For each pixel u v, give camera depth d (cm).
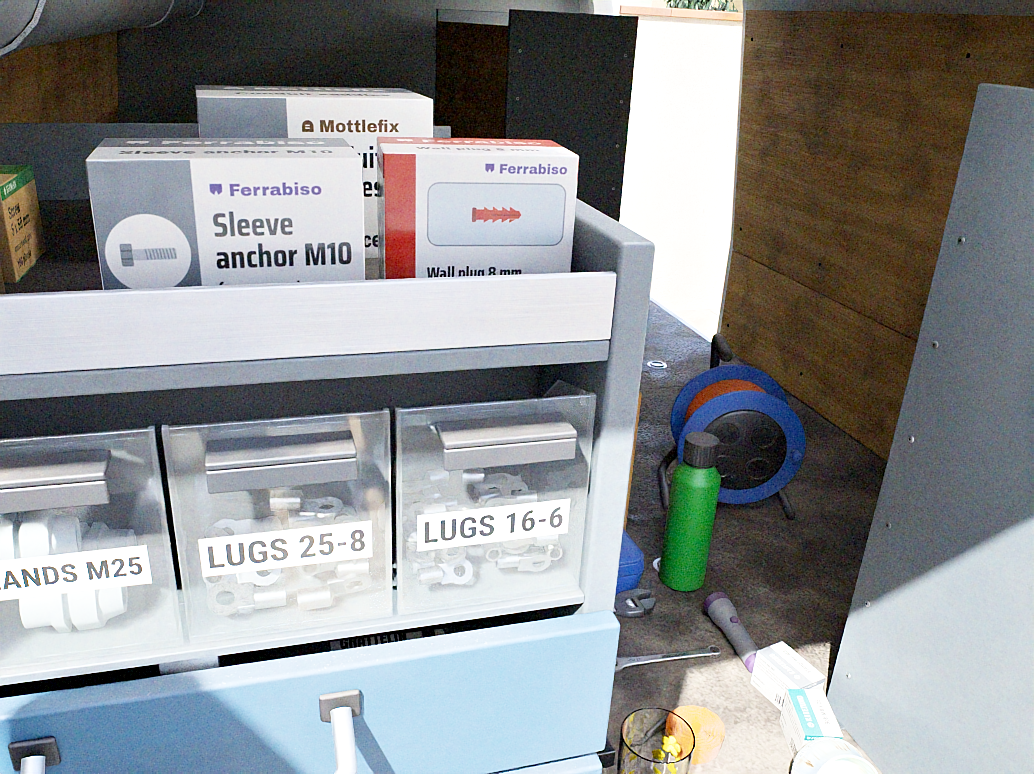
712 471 137.7
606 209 248.4
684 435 161.4
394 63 321.3
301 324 38.9
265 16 302.6
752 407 158.3
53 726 41.6
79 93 225.4
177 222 38.7
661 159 527.6
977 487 92.2
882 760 110.2
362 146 52.8
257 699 44.4
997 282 87.7
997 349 88.4
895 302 185.7
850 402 203.6
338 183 40.1
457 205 43.7
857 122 187.8
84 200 68.0
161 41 296.0
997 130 86.2
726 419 158.7
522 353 42.6
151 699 42.6
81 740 42.4
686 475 137.7
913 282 179.3
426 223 43.8
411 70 324.0
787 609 141.8
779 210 222.8
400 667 46.2
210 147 41.0
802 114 206.4
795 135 210.6
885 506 106.6
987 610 92.0
